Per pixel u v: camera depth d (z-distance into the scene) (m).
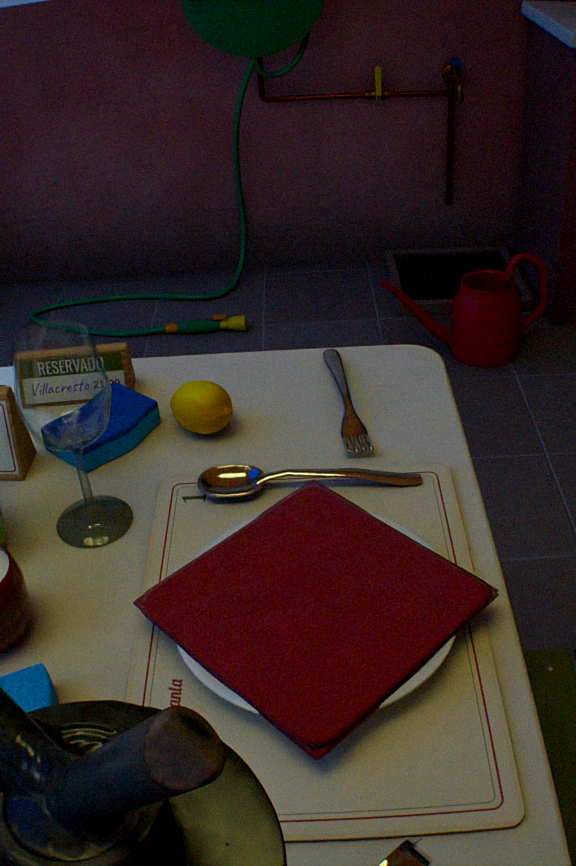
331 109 2.532
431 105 2.522
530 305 2.500
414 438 0.824
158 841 0.266
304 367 0.935
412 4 2.339
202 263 2.837
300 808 0.519
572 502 1.837
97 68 2.445
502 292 2.171
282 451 0.820
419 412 0.857
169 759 0.186
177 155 2.616
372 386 0.899
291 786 0.533
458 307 2.230
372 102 2.519
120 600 0.678
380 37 2.399
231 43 2.239
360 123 2.558
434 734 0.557
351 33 2.393
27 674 0.586
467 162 2.630
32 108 2.511
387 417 0.854
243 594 0.635
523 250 2.684
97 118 2.538
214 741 0.193
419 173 2.653
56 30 2.370
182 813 0.313
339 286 2.694
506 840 0.494
